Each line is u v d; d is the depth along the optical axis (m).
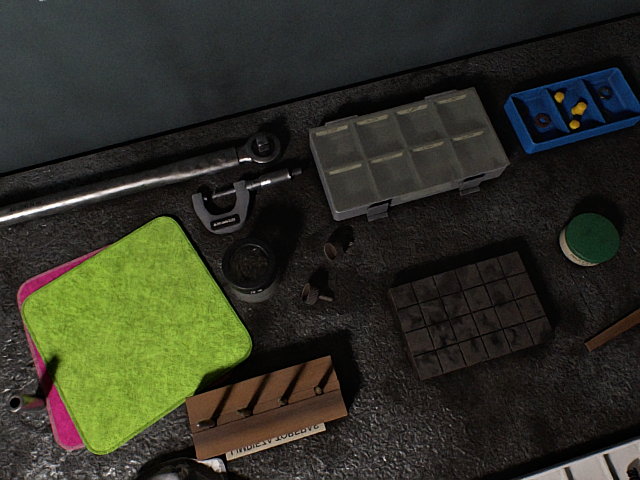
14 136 0.571
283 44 0.559
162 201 0.600
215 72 0.570
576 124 0.609
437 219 0.589
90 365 0.533
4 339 0.548
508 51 0.668
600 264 0.569
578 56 0.664
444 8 0.580
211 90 0.597
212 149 0.623
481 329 0.525
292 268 0.571
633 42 0.671
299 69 0.608
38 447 0.511
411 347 0.519
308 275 0.568
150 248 0.576
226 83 0.593
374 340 0.544
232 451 0.492
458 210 0.593
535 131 0.623
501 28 0.647
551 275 0.566
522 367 0.533
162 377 0.529
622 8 0.682
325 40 0.573
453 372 0.532
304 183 0.606
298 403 0.494
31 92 0.517
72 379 0.529
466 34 0.638
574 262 0.568
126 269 0.568
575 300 0.556
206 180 0.609
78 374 0.530
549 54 0.666
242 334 0.544
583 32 0.677
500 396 0.523
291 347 0.542
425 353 0.519
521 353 0.538
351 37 0.581
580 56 0.664
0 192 0.606
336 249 0.553
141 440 0.512
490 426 0.514
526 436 0.510
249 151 0.598
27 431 0.516
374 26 0.575
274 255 0.523
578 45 0.670
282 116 0.638
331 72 0.631
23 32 0.448
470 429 0.513
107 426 0.513
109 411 0.517
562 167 0.610
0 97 0.511
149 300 0.556
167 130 0.644
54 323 0.548
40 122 0.562
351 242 0.575
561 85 0.630
